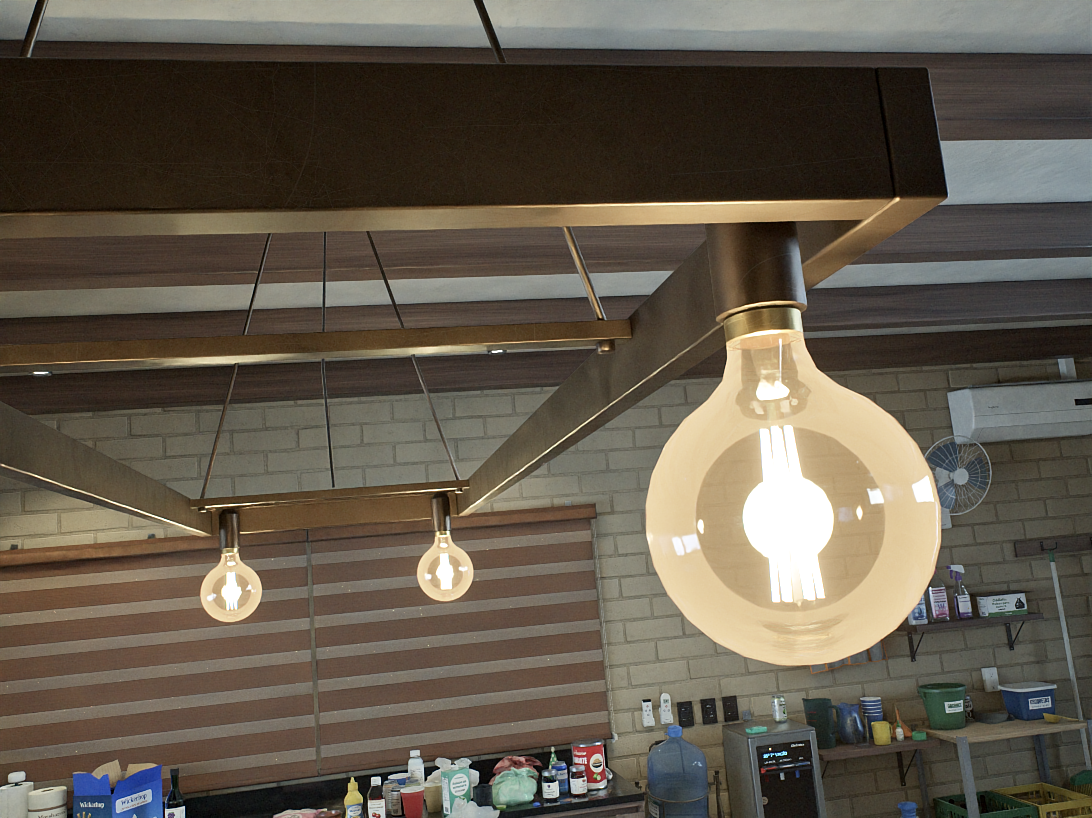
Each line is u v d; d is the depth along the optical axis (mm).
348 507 2209
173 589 4395
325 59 1908
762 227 432
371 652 4498
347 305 3698
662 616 4827
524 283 3621
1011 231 3199
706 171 393
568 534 4760
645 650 4779
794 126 404
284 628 4449
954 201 3156
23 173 345
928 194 410
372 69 375
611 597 4795
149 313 3562
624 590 4812
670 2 1879
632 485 4916
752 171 397
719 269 441
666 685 4768
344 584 4530
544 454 1198
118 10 1749
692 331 655
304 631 4462
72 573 4332
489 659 4587
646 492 4923
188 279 2739
